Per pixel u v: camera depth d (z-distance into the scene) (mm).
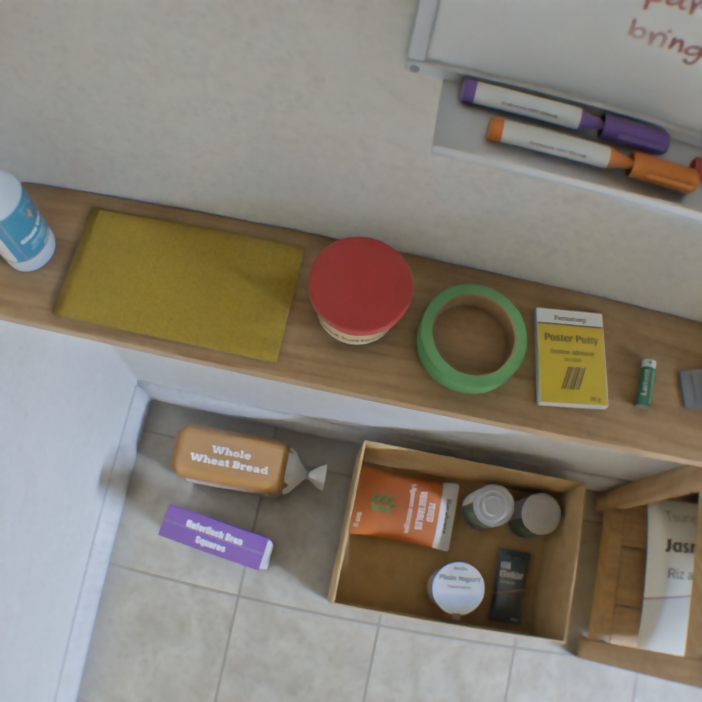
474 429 1227
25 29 440
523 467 1402
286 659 1341
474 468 1335
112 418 1288
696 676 899
